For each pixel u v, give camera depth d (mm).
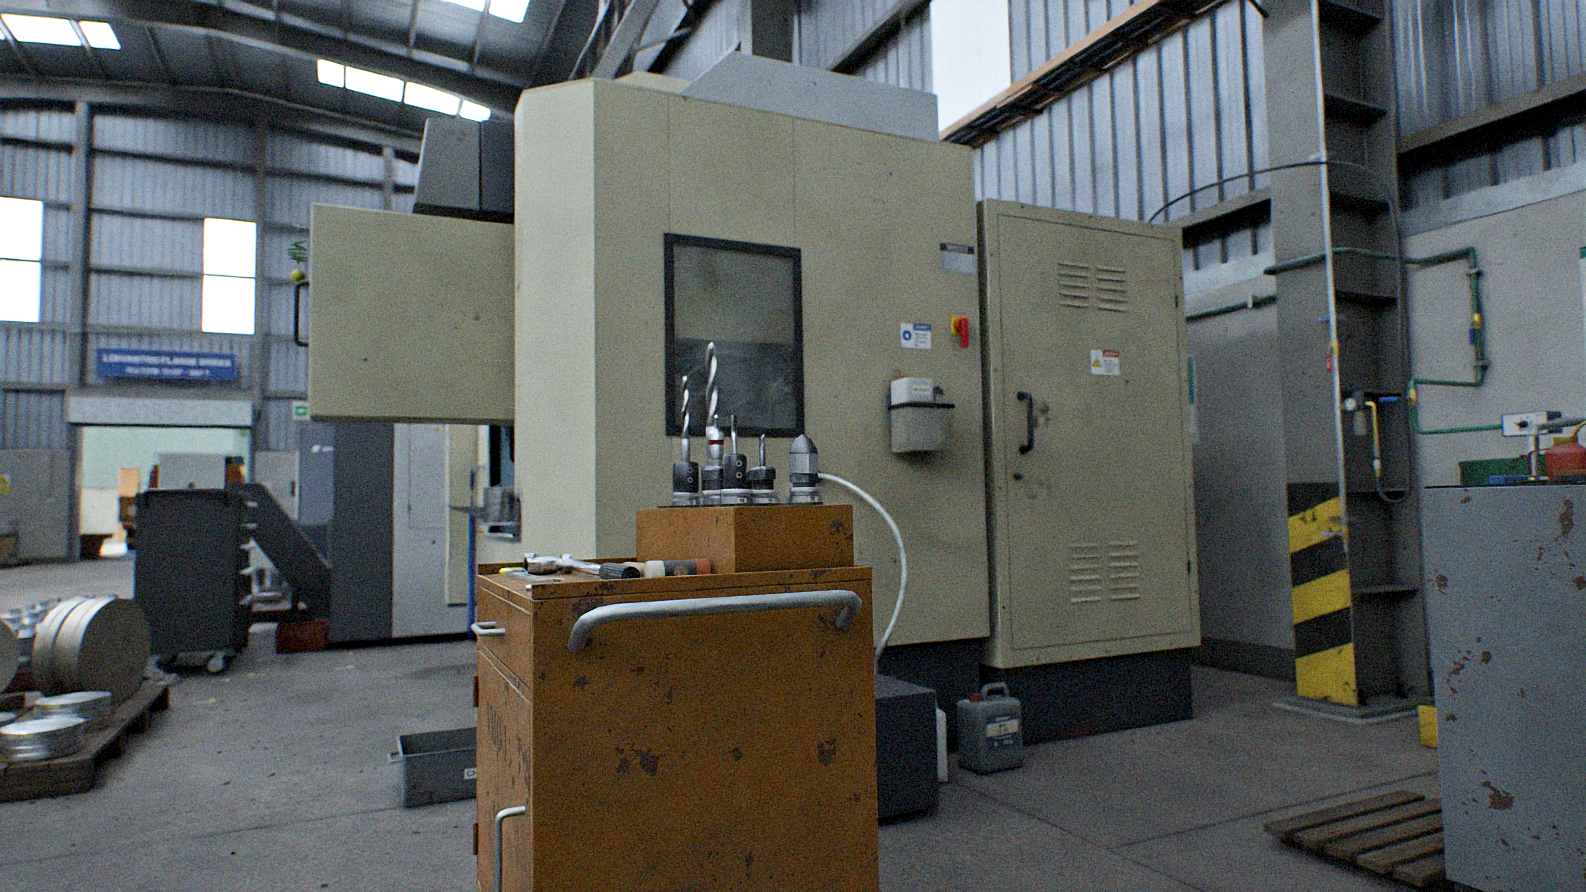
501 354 3144
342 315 2940
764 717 1436
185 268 21405
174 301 21268
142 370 20504
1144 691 3705
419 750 3141
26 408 19963
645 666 1360
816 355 3127
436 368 3051
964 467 3360
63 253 20429
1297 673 3959
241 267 21914
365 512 6295
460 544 5003
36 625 5285
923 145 3377
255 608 8072
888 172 3303
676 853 1362
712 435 1705
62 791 3051
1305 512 3934
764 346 4500
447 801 2900
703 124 3003
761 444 1752
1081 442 3610
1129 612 3659
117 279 20824
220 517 5340
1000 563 3402
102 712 3532
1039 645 3455
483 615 1760
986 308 3476
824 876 1462
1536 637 1882
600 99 2858
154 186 21272
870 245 3249
